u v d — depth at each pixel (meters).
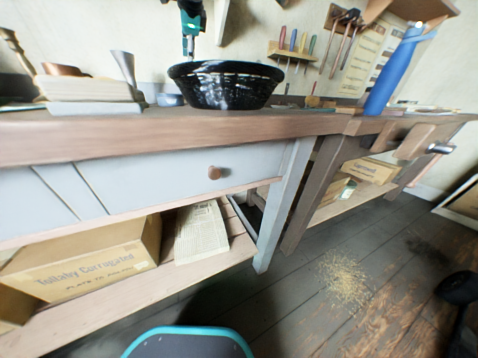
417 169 1.211
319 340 0.574
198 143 0.193
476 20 1.063
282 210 0.486
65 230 0.226
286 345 0.560
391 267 0.838
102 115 0.165
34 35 0.442
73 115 0.159
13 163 0.129
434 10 0.895
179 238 0.692
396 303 0.686
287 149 0.344
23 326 0.450
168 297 0.688
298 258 0.875
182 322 0.612
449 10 0.892
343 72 1.028
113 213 0.245
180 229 0.740
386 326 0.614
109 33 0.500
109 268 0.505
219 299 0.685
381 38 1.003
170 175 0.251
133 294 0.530
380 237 1.027
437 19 0.966
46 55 0.471
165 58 0.595
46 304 0.499
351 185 1.040
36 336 0.432
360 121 0.368
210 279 0.761
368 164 1.348
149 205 0.266
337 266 0.837
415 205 1.366
